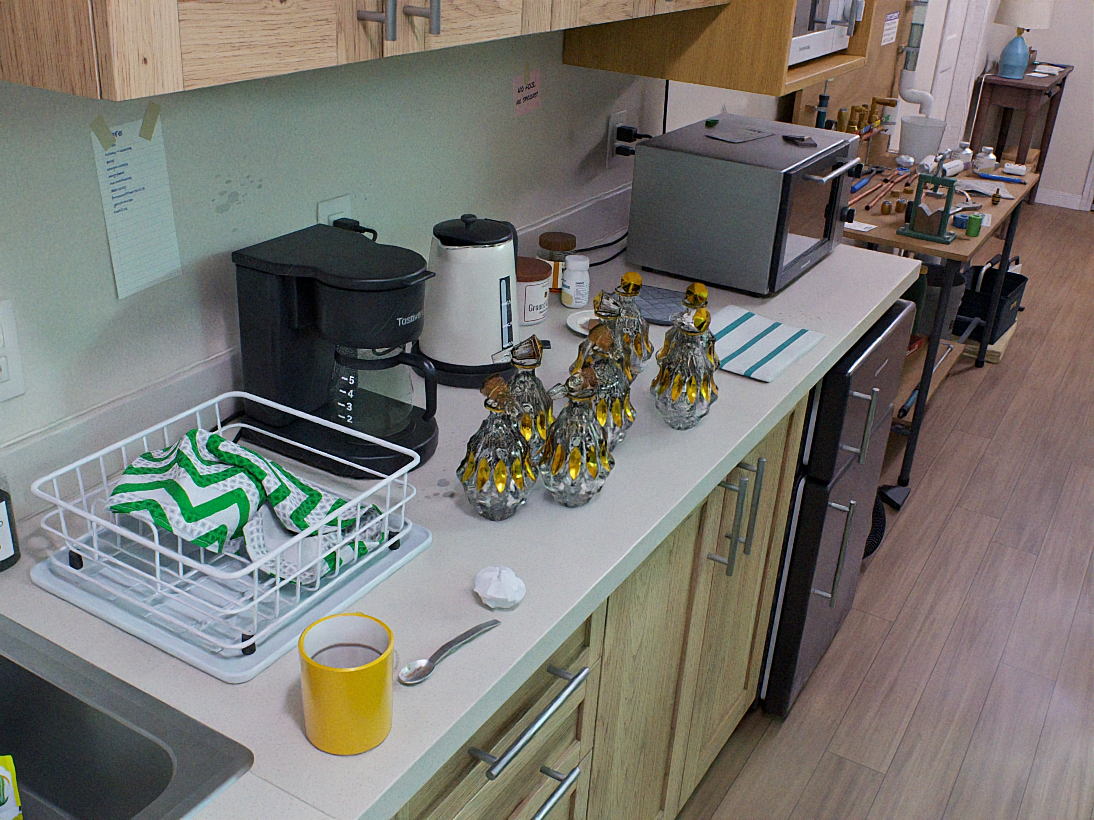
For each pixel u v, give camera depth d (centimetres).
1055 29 630.2
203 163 140.0
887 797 220.7
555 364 177.7
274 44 101.1
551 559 127.6
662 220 213.5
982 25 544.6
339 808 92.3
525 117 203.1
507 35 133.2
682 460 151.0
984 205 351.0
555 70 207.8
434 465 145.8
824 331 197.8
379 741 98.6
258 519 120.7
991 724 242.0
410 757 98.0
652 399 168.0
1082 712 247.1
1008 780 226.7
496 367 168.8
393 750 98.7
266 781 94.6
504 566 125.7
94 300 131.1
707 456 152.5
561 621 118.0
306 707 97.0
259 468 120.8
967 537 312.4
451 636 113.8
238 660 107.8
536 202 214.9
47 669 105.1
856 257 238.7
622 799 170.8
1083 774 229.4
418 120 175.9
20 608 113.6
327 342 147.7
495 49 188.9
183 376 144.7
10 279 120.6
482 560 126.6
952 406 391.9
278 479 123.0
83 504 120.2
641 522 136.0
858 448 225.7
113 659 107.4
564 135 217.3
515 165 204.6
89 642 109.5
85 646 108.9
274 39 100.9
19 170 118.0
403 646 111.9
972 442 367.0
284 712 102.2
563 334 189.4
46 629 110.9
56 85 90.9
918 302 386.3
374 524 124.7
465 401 163.6
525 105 201.6
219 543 116.9
